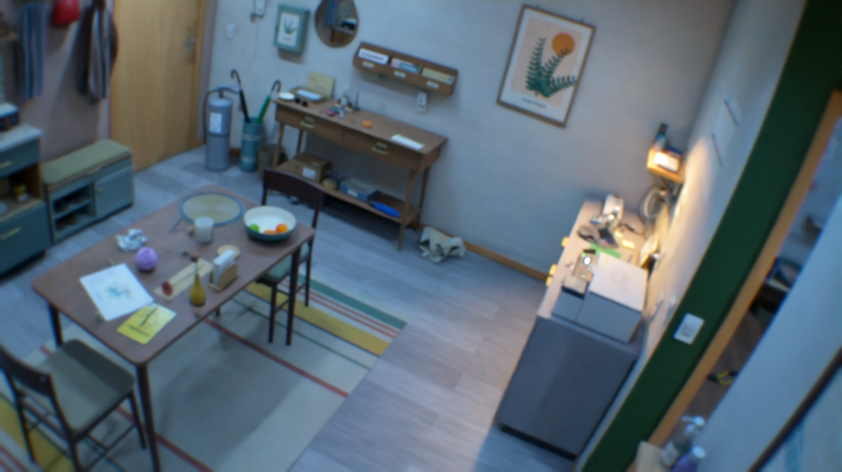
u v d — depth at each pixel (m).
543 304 2.603
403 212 4.095
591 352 2.492
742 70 2.259
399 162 3.920
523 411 2.779
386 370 3.147
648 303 2.740
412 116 4.181
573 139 3.769
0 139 2.645
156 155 4.546
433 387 3.107
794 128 1.634
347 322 3.419
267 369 2.951
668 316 2.146
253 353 3.027
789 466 0.713
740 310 1.945
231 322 3.193
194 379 2.767
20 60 2.854
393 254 4.168
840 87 1.509
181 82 4.477
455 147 4.144
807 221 4.258
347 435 2.701
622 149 3.656
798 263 4.374
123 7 3.546
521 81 3.740
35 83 3.017
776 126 1.661
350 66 4.214
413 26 3.894
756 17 2.214
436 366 3.257
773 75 1.678
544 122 3.804
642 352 2.382
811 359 0.811
